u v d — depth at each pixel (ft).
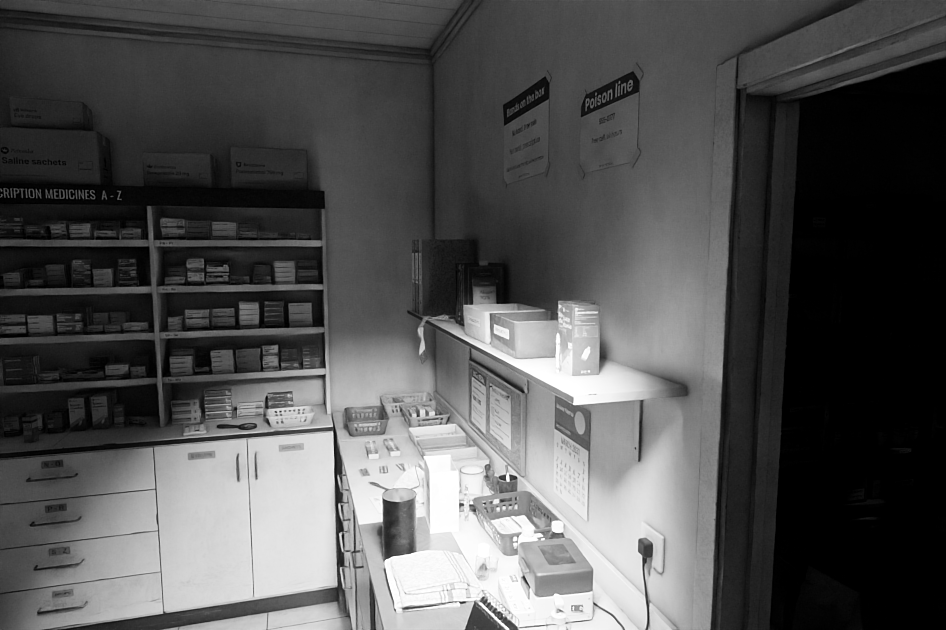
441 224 10.815
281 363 10.189
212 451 9.256
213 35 9.931
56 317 9.155
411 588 5.003
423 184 11.211
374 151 10.898
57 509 8.738
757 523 3.861
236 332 9.842
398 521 5.609
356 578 8.254
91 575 8.963
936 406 13.572
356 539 8.044
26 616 8.777
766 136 3.614
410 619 4.884
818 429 14.023
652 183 4.485
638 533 4.831
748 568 3.907
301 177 9.906
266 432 9.431
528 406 7.037
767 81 3.377
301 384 10.945
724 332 3.732
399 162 11.044
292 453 9.599
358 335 11.172
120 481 8.936
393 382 11.454
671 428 4.358
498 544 5.999
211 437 9.209
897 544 12.211
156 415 10.318
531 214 6.758
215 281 9.773
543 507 6.438
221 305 10.421
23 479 8.577
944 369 13.518
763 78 3.359
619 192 4.938
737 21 3.590
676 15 4.145
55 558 8.802
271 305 10.072
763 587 3.983
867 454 13.153
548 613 4.783
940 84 13.281
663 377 4.432
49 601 8.841
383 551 5.744
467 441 9.198
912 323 13.740
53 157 8.872
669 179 4.283
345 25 9.744
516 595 4.977
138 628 9.400
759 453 3.805
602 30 5.116
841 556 11.737
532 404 6.916
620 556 5.116
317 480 9.758
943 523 7.997
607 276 5.172
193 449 9.175
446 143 10.284
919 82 13.120
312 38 10.340
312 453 9.689
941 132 14.600
